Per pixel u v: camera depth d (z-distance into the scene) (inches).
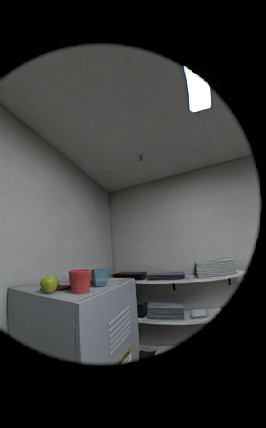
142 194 74.37
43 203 40.07
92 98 33.59
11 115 35.19
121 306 28.04
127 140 47.52
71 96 32.77
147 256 63.76
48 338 18.01
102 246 64.82
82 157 54.87
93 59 25.00
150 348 49.00
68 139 46.12
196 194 61.06
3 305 24.31
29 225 34.59
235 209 51.18
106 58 24.86
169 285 55.50
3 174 30.97
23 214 33.74
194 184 62.73
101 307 21.82
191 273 52.90
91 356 16.58
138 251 66.48
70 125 41.03
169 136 45.79
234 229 49.45
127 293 32.14
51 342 17.55
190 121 39.72
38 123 39.43
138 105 35.60
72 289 23.17
